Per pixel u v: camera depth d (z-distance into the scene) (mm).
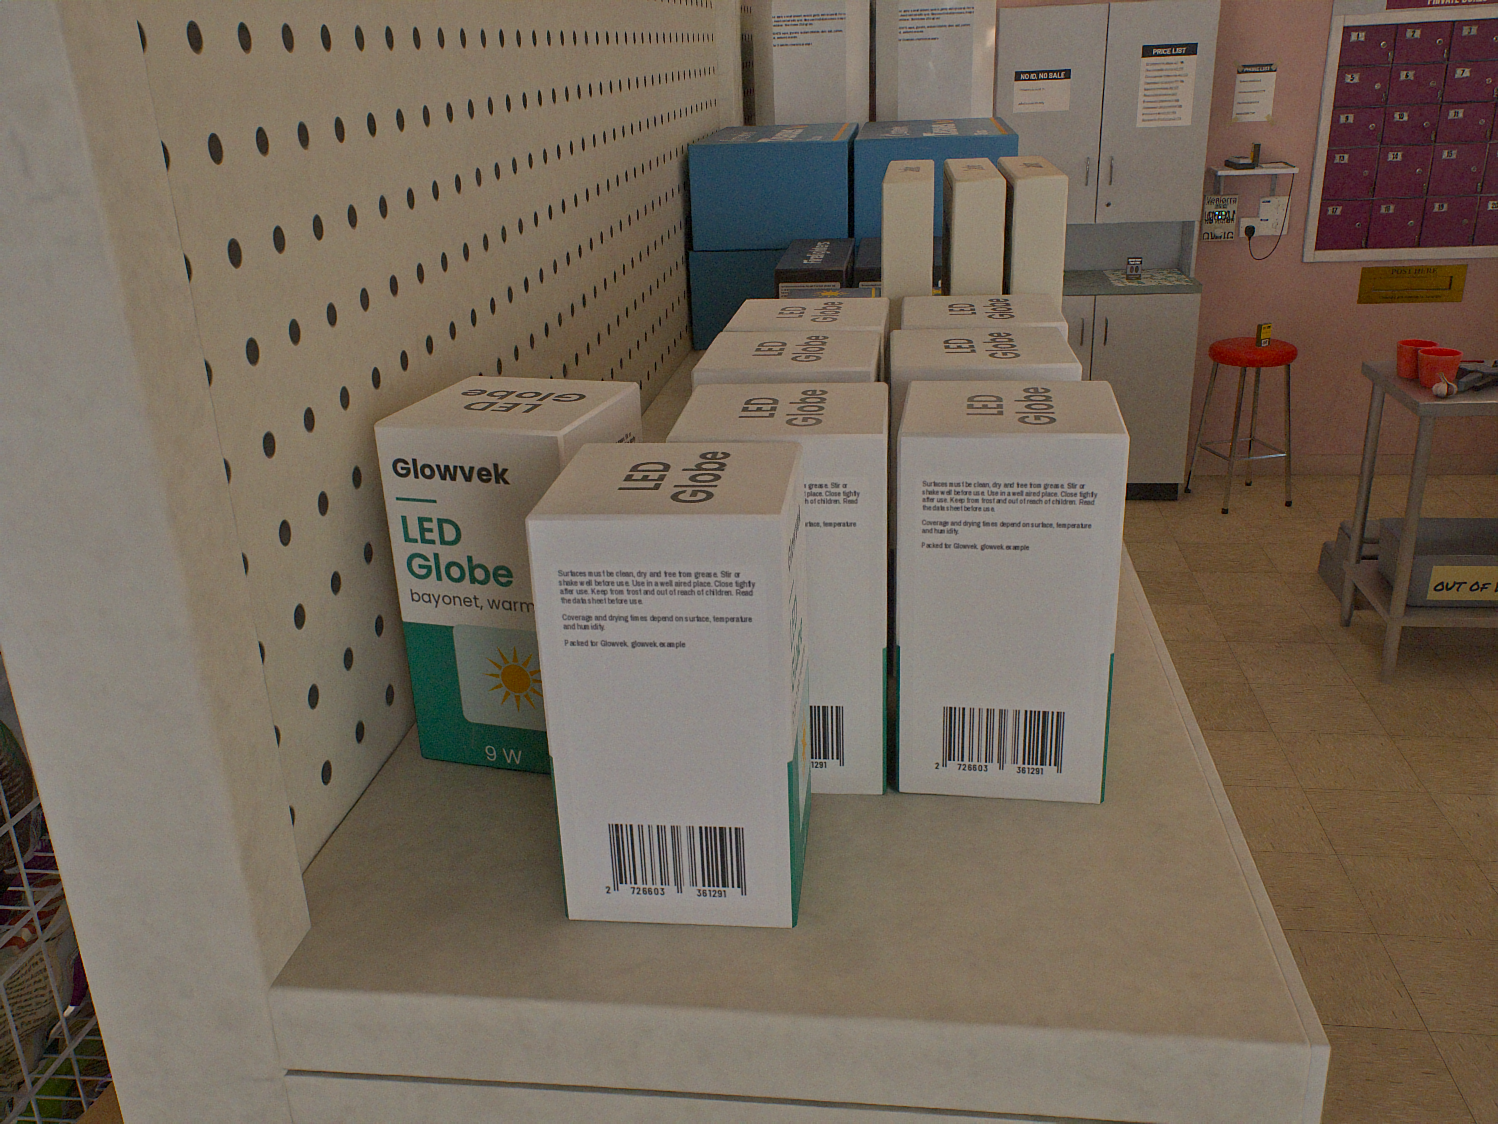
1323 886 3041
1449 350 3760
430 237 478
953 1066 317
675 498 320
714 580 313
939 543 376
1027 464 363
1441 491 5522
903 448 367
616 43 767
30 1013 1341
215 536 307
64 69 255
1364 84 5210
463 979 335
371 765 430
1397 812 3313
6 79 257
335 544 402
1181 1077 310
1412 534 3775
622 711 329
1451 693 3881
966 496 370
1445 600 3899
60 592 298
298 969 341
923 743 400
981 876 367
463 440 390
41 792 319
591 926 353
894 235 571
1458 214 5340
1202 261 5530
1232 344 5296
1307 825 3272
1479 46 5117
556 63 641
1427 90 5192
